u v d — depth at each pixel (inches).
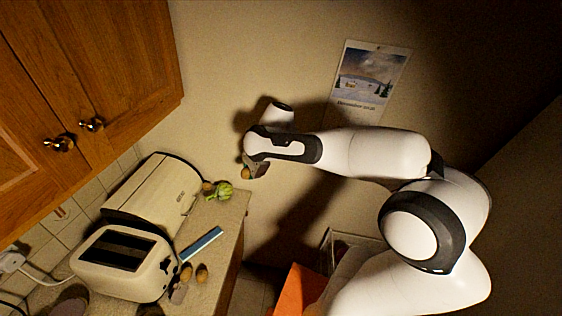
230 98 33.65
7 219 14.77
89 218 35.16
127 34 21.32
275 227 54.63
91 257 27.14
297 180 42.96
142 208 32.79
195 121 37.33
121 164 39.56
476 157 34.33
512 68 26.33
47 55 15.25
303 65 29.07
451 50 25.85
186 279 30.85
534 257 25.35
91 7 17.66
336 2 24.37
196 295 30.52
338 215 48.14
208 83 32.57
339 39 26.58
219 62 30.35
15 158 14.79
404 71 27.86
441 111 30.47
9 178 14.70
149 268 25.87
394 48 26.23
